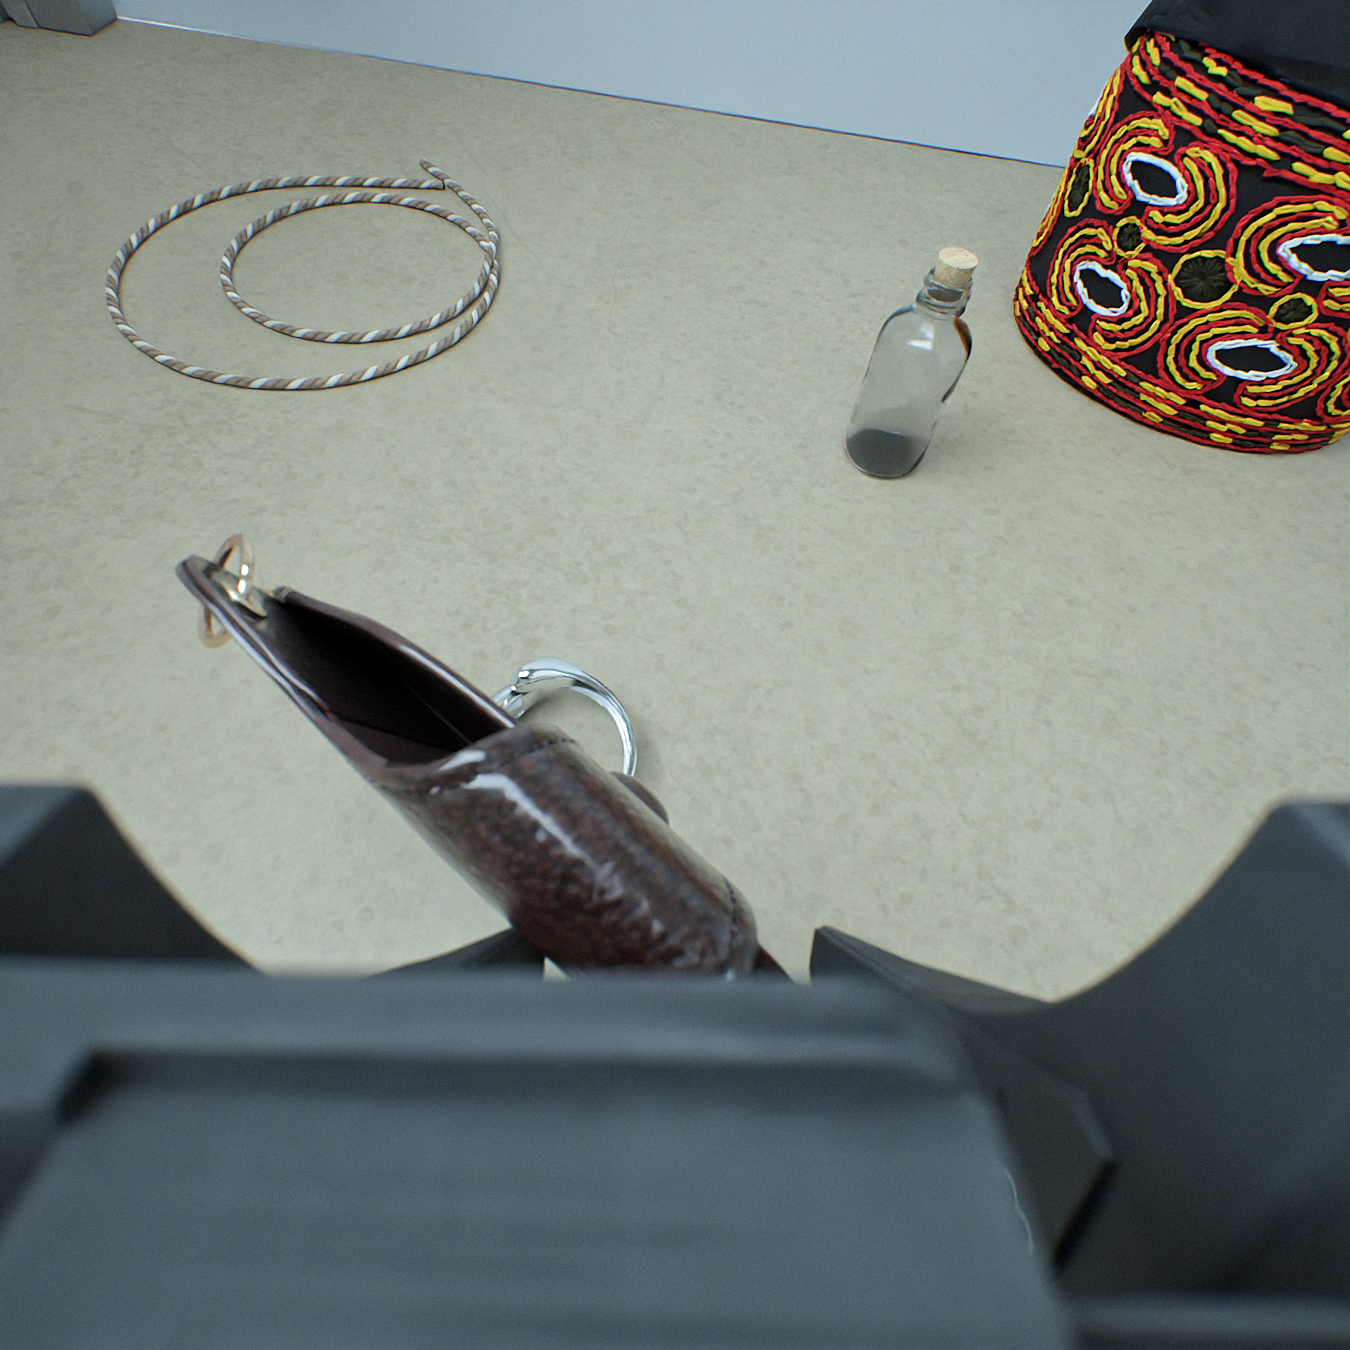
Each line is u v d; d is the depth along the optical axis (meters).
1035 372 0.433
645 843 0.116
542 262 0.453
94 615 0.303
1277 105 0.309
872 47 0.524
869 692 0.311
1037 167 0.563
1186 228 0.344
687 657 0.314
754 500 0.364
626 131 0.545
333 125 0.519
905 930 0.262
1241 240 0.333
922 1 0.500
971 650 0.326
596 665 0.308
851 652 0.321
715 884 0.121
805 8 0.512
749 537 0.351
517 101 0.557
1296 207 0.318
